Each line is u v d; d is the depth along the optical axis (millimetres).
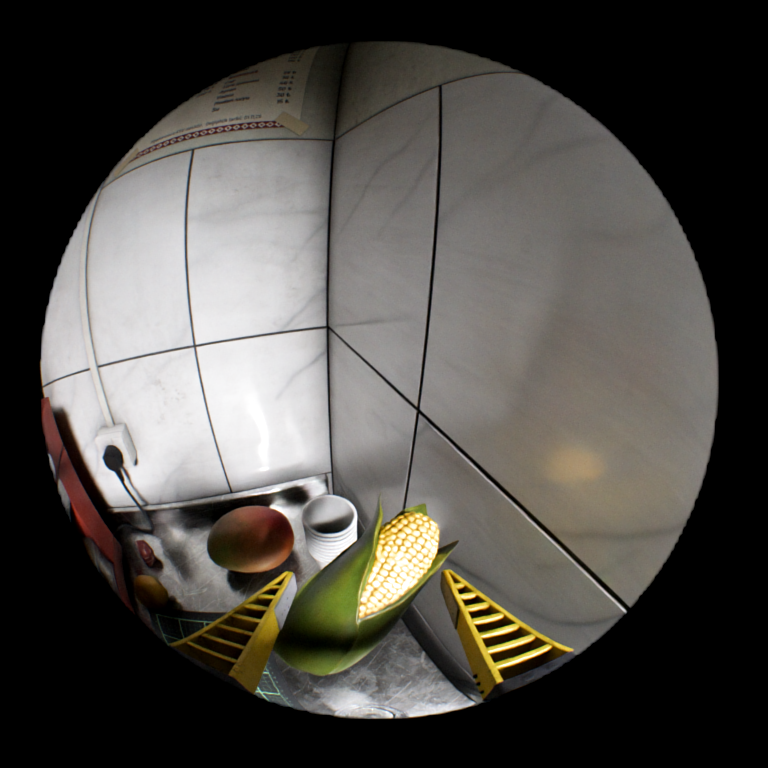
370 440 415
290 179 374
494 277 184
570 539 149
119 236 286
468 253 200
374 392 378
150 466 448
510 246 166
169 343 395
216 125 276
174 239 337
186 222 336
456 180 190
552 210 131
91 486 386
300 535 503
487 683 60
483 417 216
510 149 139
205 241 361
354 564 153
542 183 130
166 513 457
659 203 66
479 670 73
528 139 124
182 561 399
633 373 110
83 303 283
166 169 277
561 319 146
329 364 526
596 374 131
